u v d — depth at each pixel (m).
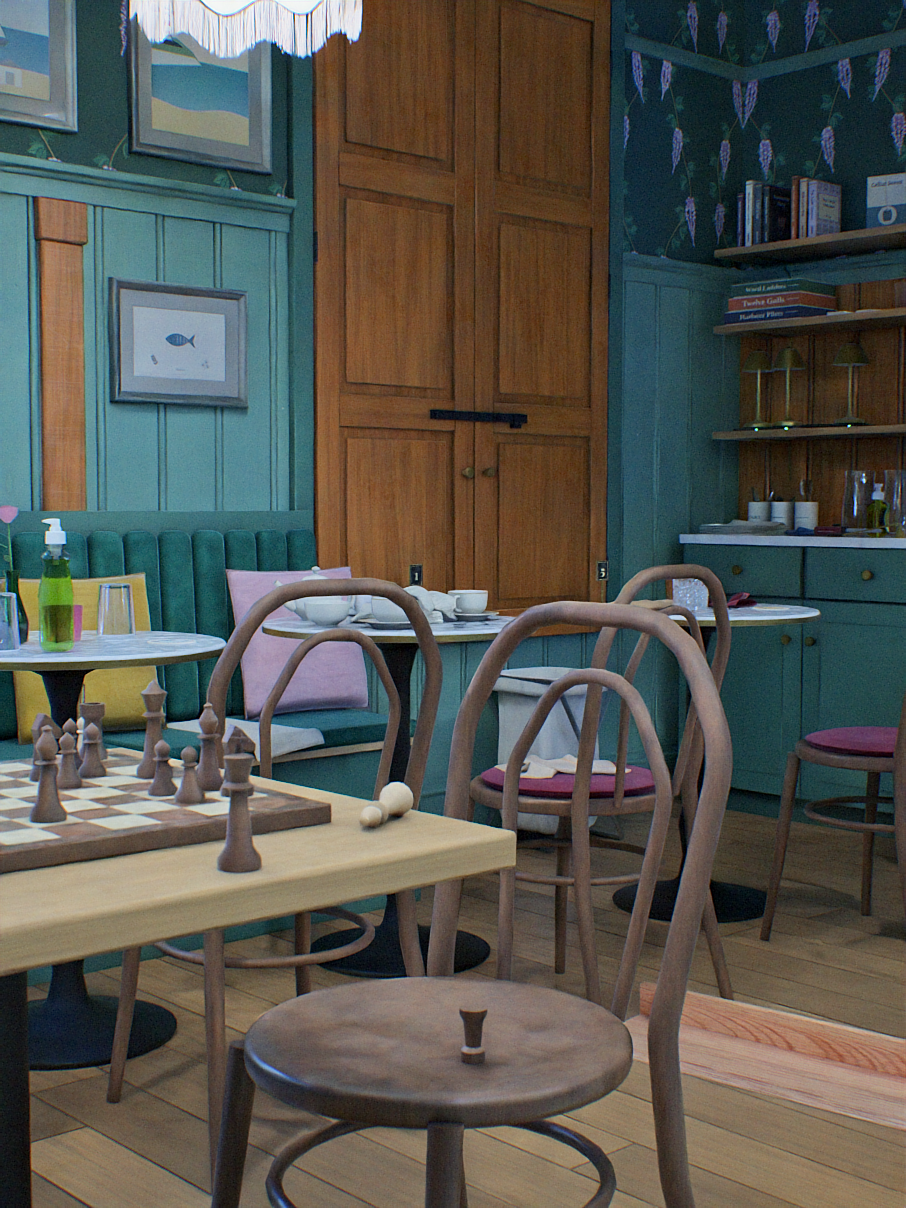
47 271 3.830
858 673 4.849
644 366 5.316
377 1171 2.427
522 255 4.872
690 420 5.497
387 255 4.518
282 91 4.287
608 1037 1.656
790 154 5.460
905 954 3.602
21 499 3.837
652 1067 1.664
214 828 1.243
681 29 5.357
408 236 4.566
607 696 4.755
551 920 3.892
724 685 5.224
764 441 5.591
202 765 1.376
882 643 4.784
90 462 3.956
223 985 2.394
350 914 2.733
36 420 3.855
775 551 5.060
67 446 3.887
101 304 3.958
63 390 3.873
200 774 1.376
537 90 4.880
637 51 5.209
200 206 4.118
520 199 4.850
